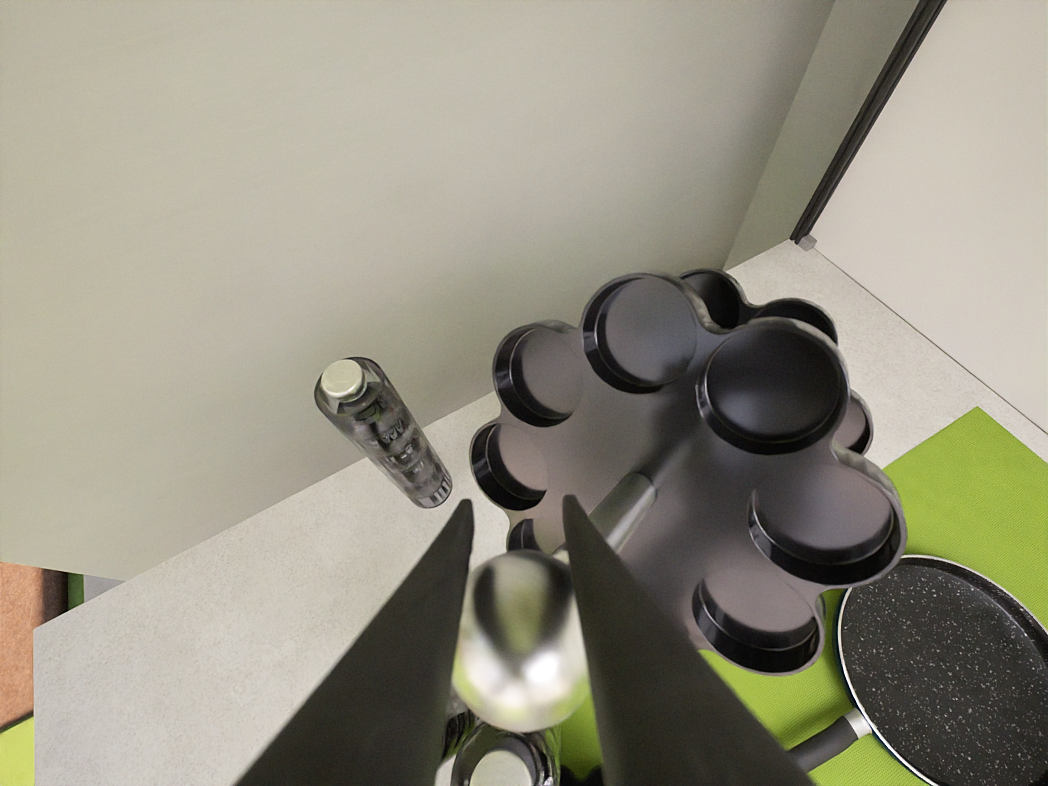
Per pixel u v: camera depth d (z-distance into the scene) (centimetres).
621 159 86.3
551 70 67.0
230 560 63.3
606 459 20.4
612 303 20.0
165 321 68.9
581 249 100.9
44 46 42.8
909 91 59.7
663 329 19.1
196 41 47.3
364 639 7.7
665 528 19.7
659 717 6.1
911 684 50.8
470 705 11.0
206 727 54.2
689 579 19.6
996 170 55.8
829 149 93.8
